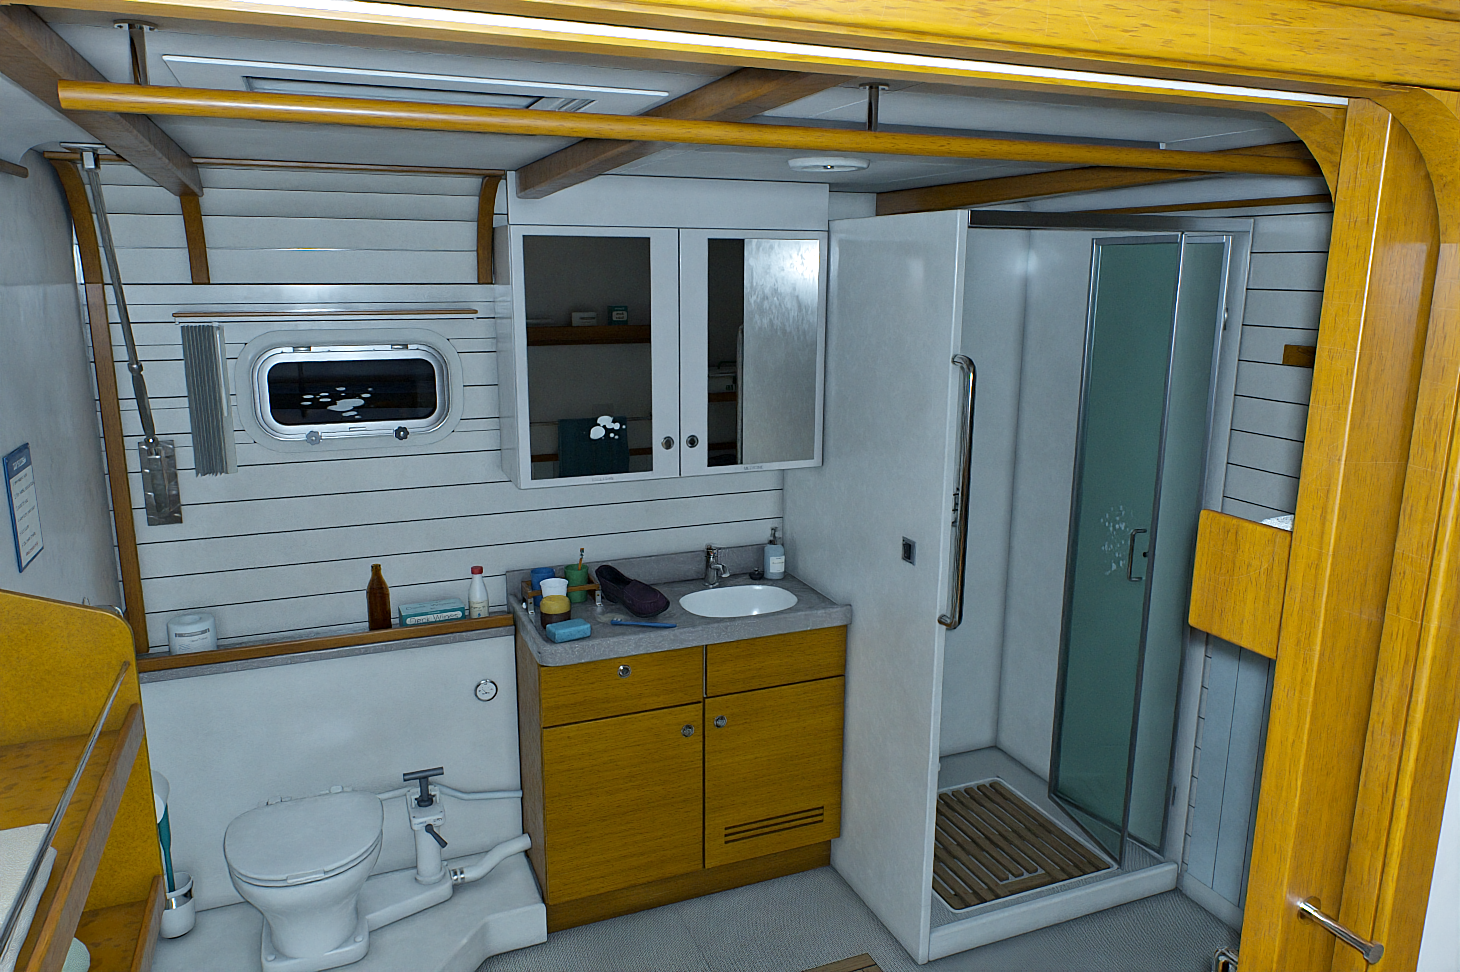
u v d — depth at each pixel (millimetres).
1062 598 3404
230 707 2625
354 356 2650
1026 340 3476
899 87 1312
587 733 2666
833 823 3036
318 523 2741
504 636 2870
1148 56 572
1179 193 2820
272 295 2588
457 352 2796
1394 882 822
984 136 1720
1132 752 2889
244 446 2633
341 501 2752
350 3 485
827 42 527
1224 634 996
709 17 480
